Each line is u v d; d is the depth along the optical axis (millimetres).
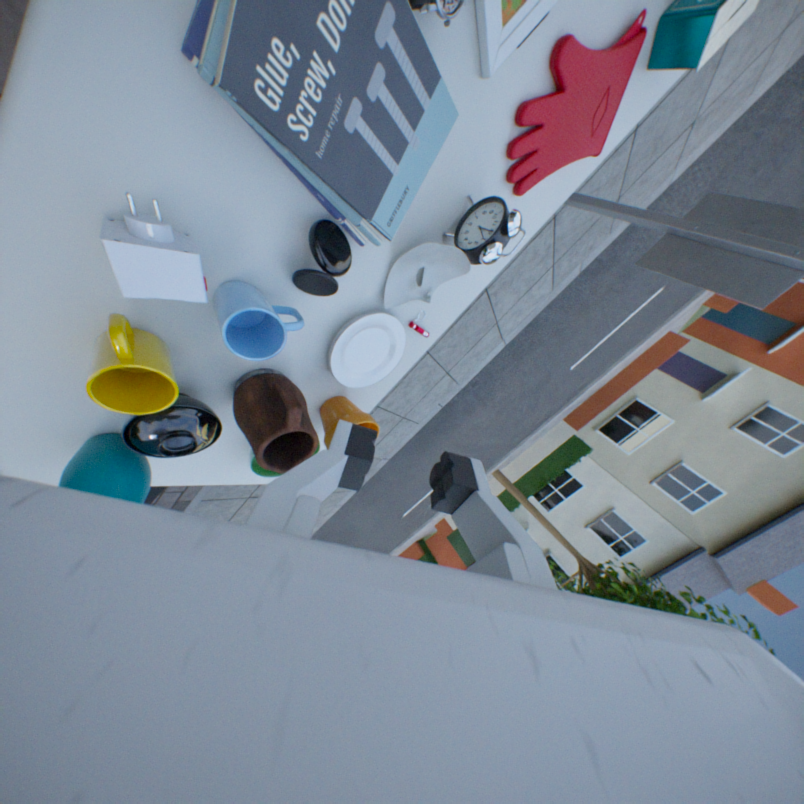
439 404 2805
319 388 608
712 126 1908
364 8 222
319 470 68
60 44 200
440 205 455
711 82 1592
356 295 490
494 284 1824
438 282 554
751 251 913
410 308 587
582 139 492
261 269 377
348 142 278
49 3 189
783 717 52
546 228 1710
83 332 321
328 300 466
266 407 422
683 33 425
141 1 205
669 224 1042
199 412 403
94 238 274
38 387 334
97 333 329
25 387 328
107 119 232
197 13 208
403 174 328
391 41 244
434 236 492
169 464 529
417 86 276
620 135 565
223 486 1767
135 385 360
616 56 416
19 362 309
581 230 1932
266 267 378
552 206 604
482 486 86
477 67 348
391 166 314
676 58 450
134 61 220
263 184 315
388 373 667
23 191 234
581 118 461
